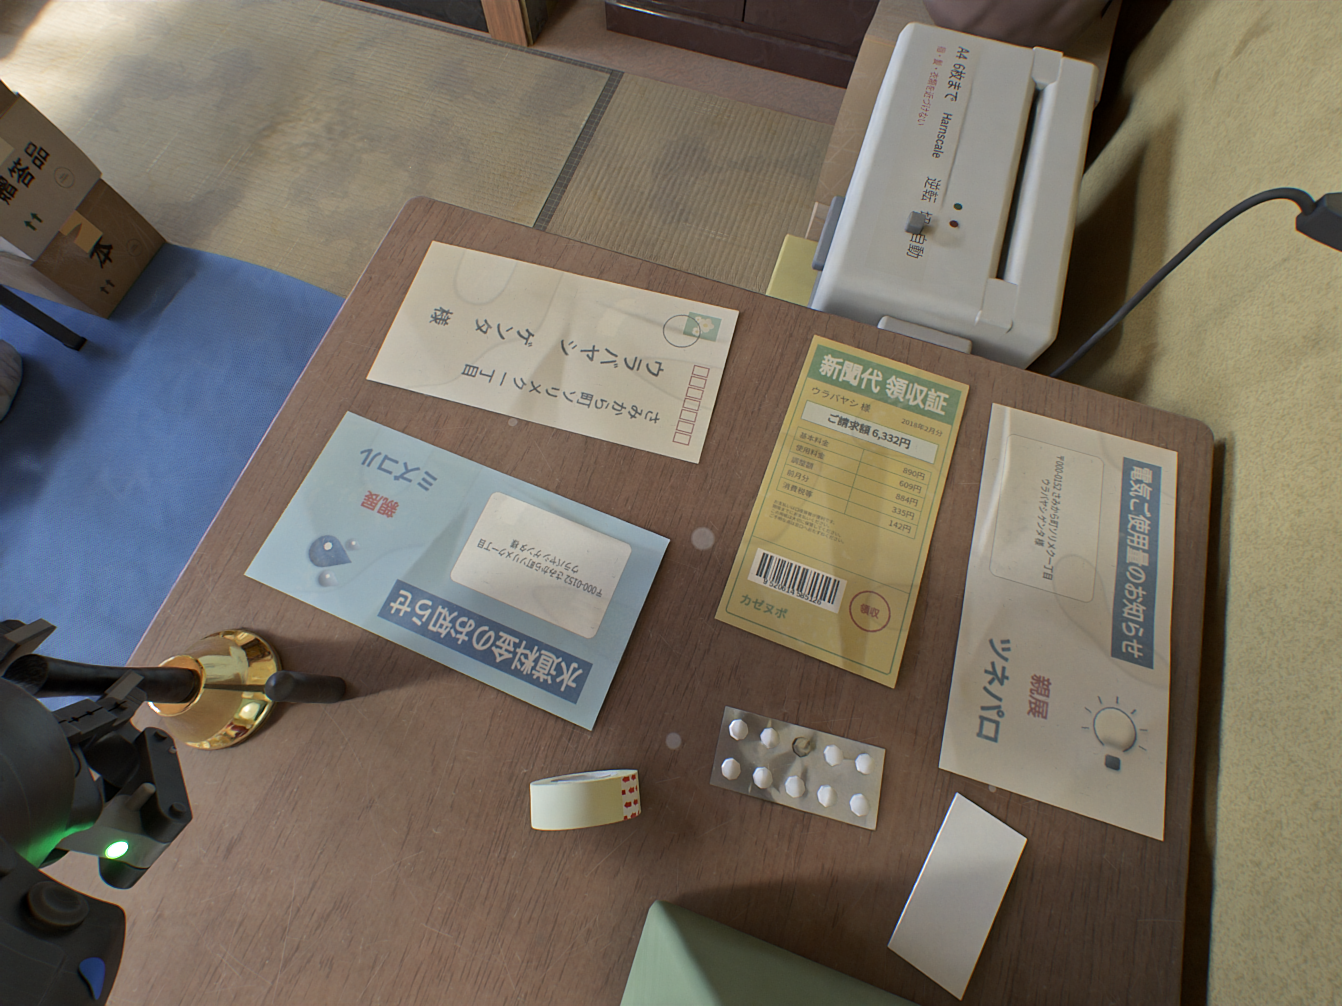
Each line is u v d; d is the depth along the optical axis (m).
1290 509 0.356
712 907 0.323
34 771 0.153
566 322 0.439
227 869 0.329
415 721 0.353
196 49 1.548
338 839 0.334
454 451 0.408
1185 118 0.604
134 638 1.075
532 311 0.441
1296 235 0.417
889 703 0.355
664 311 0.441
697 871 0.328
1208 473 0.400
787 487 0.398
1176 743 0.348
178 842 0.334
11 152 1.044
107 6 1.600
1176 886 0.325
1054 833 0.333
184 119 1.472
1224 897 0.321
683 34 1.506
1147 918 0.321
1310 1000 0.270
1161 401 0.501
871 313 0.546
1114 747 0.346
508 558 0.382
